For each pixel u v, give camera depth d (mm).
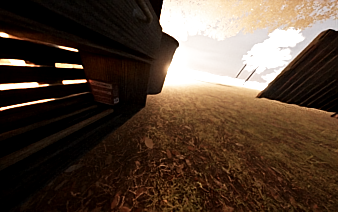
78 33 120
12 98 304
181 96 937
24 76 310
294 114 1130
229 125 512
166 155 259
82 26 107
